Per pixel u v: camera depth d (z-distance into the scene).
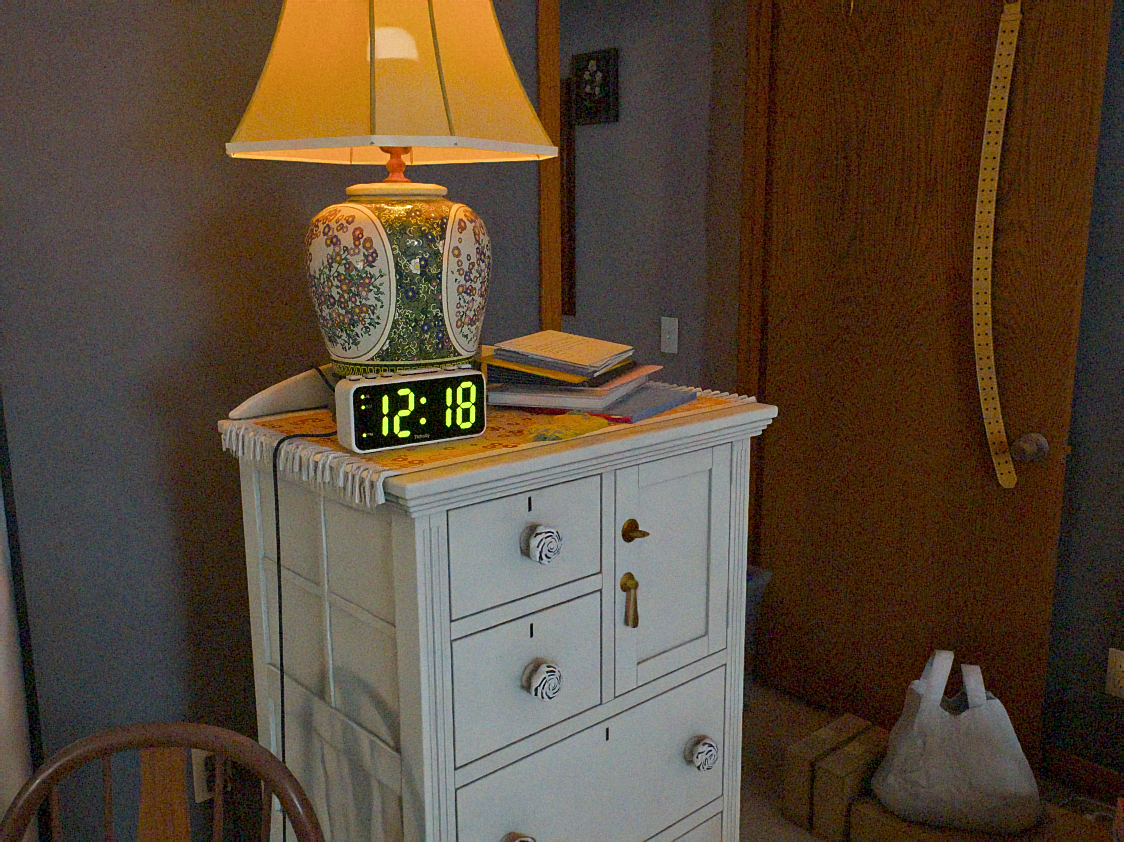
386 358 1.219
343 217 1.190
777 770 2.579
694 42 3.050
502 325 2.209
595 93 3.359
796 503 2.841
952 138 2.370
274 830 1.435
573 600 1.220
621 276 3.413
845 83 2.552
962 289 2.402
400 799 1.164
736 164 2.996
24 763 1.661
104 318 1.655
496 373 1.399
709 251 3.116
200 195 1.730
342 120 1.099
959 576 2.510
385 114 1.082
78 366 1.639
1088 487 2.377
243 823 1.962
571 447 1.156
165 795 1.028
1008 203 2.296
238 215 1.779
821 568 2.809
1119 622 2.369
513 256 2.202
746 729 2.783
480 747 1.152
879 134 2.503
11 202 1.543
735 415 1.337
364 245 1.174
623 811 1.340
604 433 1.228
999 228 2.319
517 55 2.132
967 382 2.425
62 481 1.649
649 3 3.159
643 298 3.351
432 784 1.111
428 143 1.079
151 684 1.798
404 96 1.094
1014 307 2.318
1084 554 2.406
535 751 1.219
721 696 1.450
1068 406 2.279
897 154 2.475
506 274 2.196
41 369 1.604
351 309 1.201
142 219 1.673
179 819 1.029
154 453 1.741
